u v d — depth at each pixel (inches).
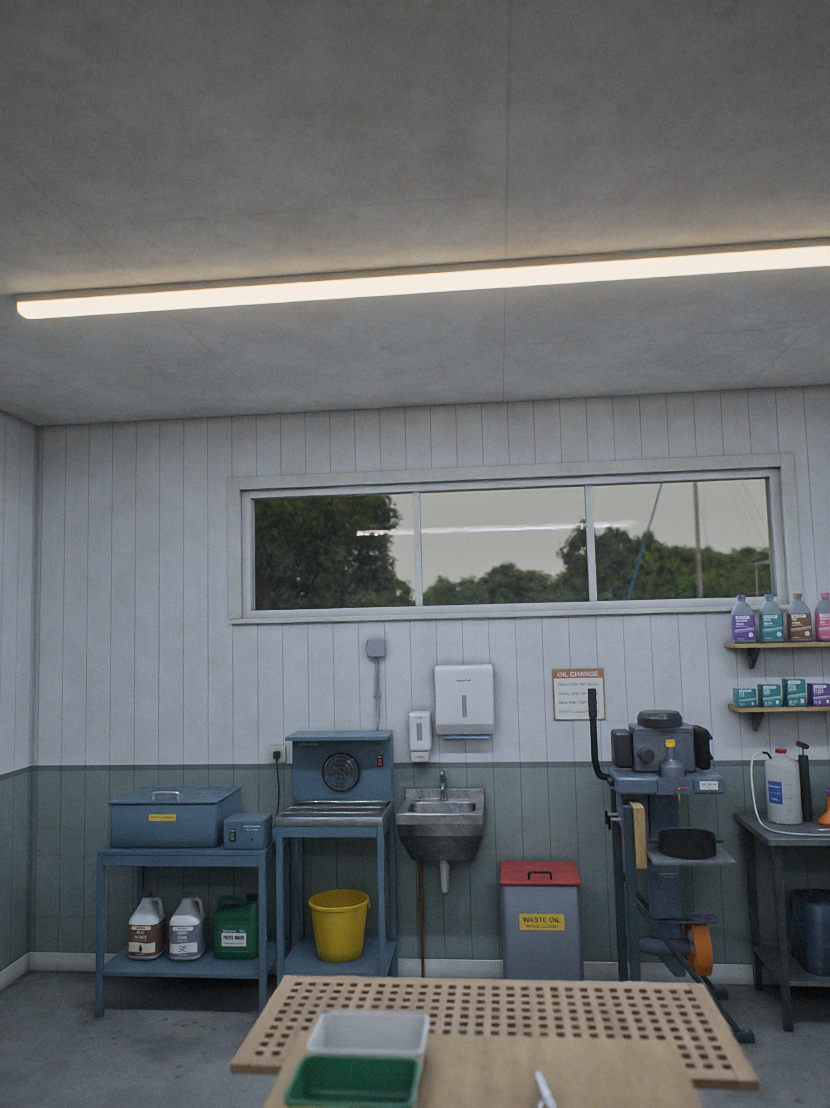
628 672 162.53
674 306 120.82
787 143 80.16
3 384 150.05
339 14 61.94
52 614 176.35
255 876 166.75
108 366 141.47
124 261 101.94
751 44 66.26
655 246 101.41
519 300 117.18
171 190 85.91
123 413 171.61
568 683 163.29
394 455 171.49
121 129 75.35
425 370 147.93
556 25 63.63
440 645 166.94
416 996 89.28
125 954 156.37
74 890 170.46
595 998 87.76
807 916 142.16
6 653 166.22
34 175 82.50
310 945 158.59
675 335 133.04
